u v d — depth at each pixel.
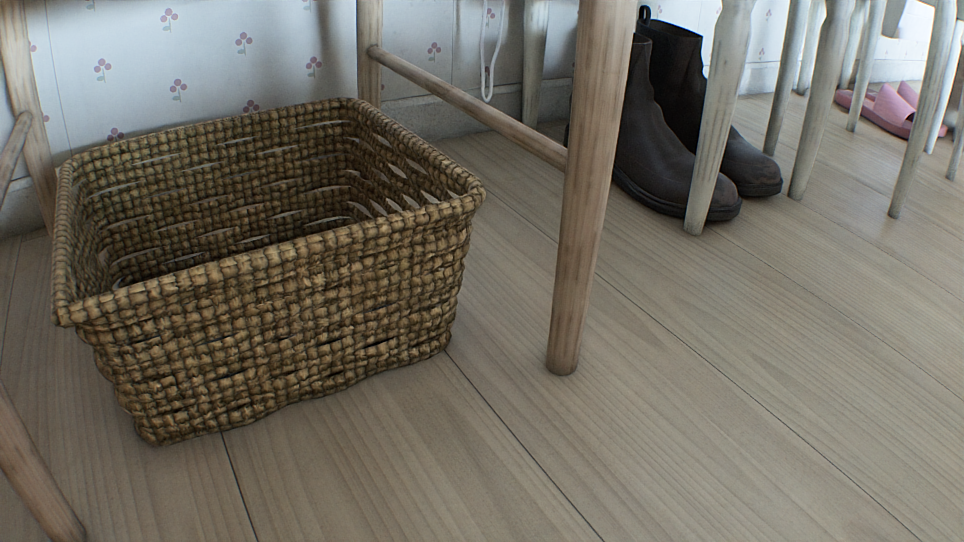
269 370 0.414
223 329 0.372
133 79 0.650
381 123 0.557
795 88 1.333
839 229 0.729
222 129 0.552
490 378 0.484
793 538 0.355
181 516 0.356
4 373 0.444
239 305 0.366
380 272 0.418
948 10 0.592
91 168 0.492
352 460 0.408
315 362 0.431
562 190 0.778
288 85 0.760
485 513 0.377
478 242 0.660
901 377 0.488
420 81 0.577
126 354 0.338
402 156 0.545
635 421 0.448
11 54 0.464
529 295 0.581
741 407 0.461
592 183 0.395
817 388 0.479
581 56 0.357
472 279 0.600
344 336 0.437
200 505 0.365
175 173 0.546
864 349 0.523
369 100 0.716
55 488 0.302
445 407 0.455
